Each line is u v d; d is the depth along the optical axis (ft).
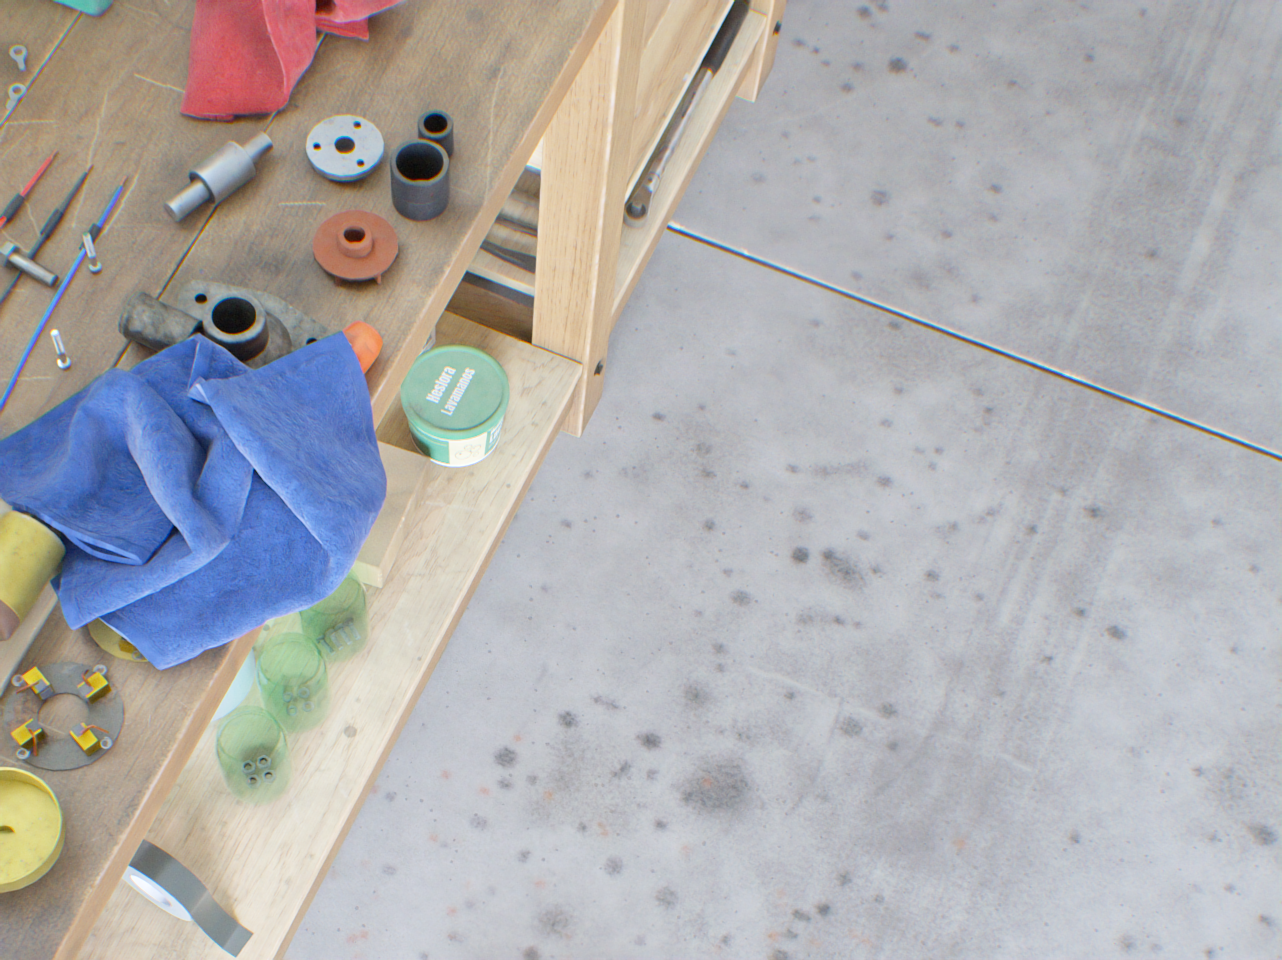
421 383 7.074
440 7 4.939
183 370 4.368
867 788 7.361
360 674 6.911
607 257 6.963
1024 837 7.302
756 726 7.446
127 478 4.327
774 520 7.785
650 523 7.767
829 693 7.506
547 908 7.153
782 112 8.553
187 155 4.748
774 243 8.290
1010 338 8.138
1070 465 7.914
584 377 7.504
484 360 7.118
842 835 7.288
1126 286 8.250
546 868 7.211
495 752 7.380
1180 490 7.882
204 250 4.644
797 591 7.668
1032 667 7.568
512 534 7.733
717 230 8.308
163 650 4.169
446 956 7.075
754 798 7.335
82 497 4.238
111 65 4.845
